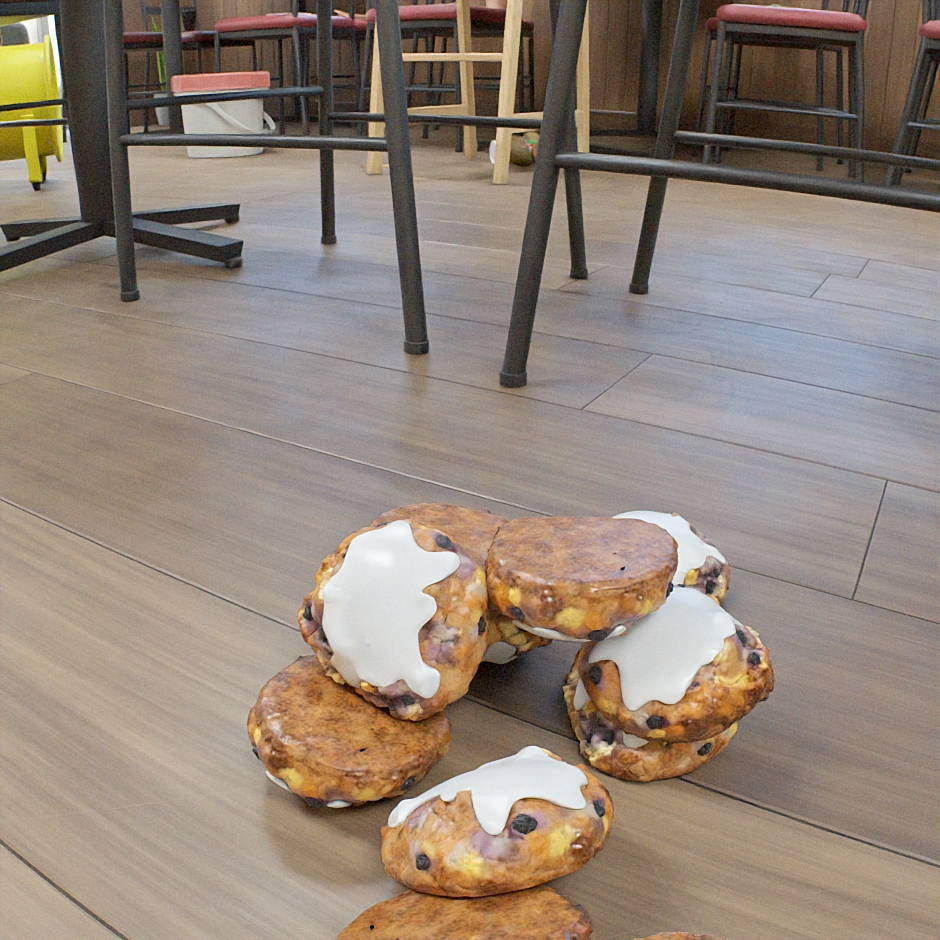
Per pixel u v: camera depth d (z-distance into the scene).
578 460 0.637
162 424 0.692
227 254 1.199
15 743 0.362
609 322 0.964
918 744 0.367
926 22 1.943
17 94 1.995
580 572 0.330
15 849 0.310
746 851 0.318
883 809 0.333
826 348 0.900
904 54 2.886
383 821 0.333
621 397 0.753
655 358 0.852
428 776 0.356
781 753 0.366
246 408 0.723
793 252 1.376
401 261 0.820
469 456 0.641
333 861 0.315
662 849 0.320
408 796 0.346
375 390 0.763
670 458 0.642
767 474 0.619
